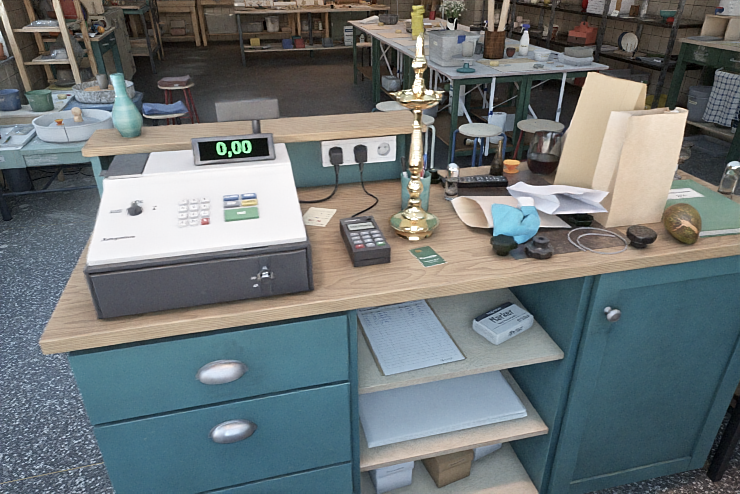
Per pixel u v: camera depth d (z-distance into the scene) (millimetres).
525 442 1650
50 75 5288
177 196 1101
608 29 6194
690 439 1631
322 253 1216
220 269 993
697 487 1752
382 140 1498
